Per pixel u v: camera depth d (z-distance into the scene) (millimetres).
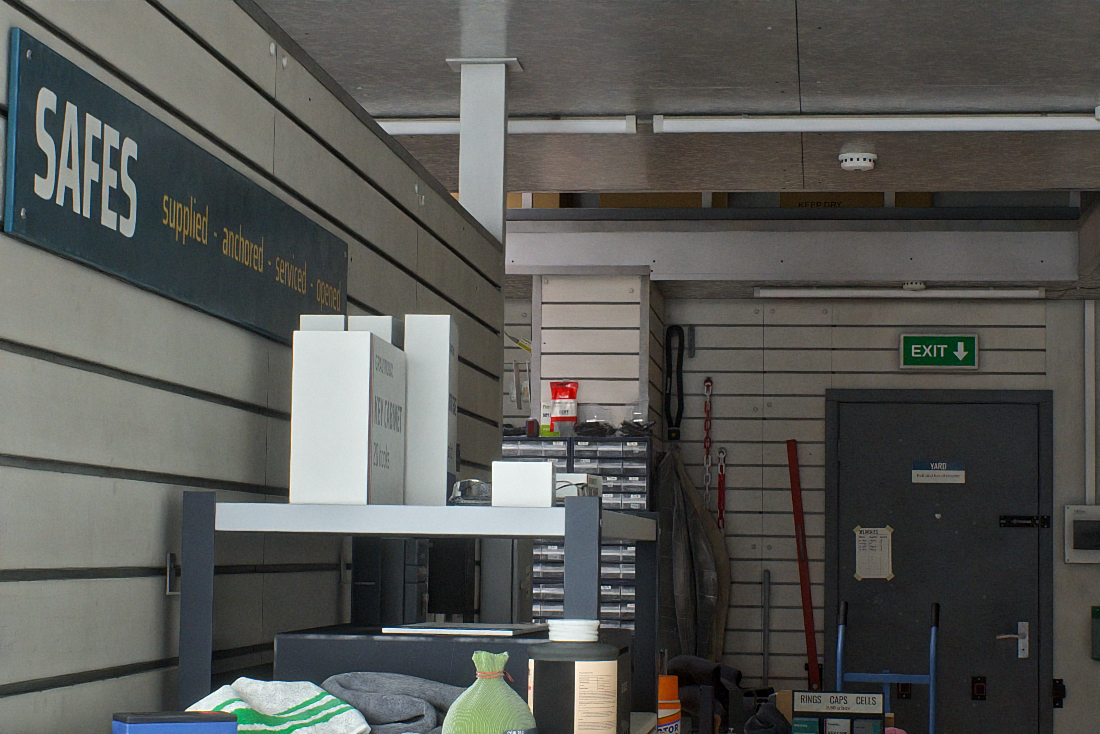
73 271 2151
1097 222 8176
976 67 5074
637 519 2959
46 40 2071
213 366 2651
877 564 9634
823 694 6151
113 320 2274
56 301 2103
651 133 5944
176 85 2491
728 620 9689
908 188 6771
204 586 2442
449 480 2825
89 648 2203
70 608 2146
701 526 8923
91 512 2208
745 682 9659
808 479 9697
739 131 5666
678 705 4155
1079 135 5872
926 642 9583
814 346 9741
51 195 2057
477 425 4698
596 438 8794
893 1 4480
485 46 4942
